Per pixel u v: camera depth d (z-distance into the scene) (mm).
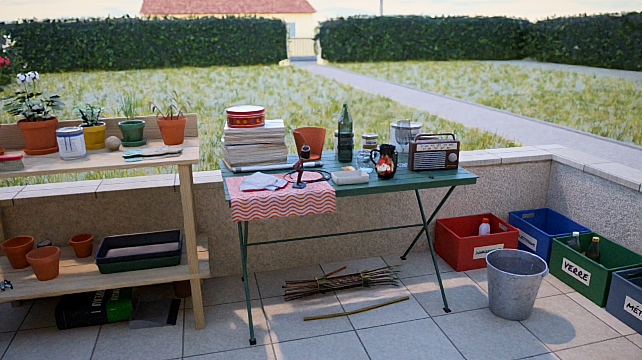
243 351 2117
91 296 2350
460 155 3068
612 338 2158
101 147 2234
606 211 2707
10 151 2214
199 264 2282
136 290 2538
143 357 2078
